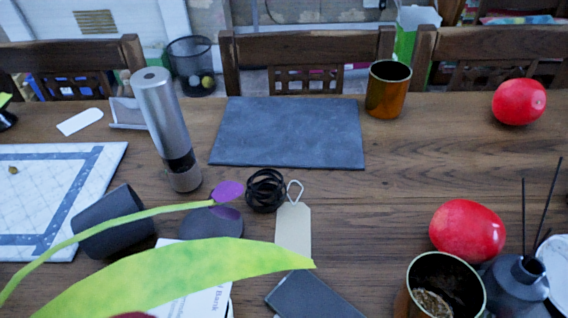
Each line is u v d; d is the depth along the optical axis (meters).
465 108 0.726
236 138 0.682
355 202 0.567
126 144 0.685
